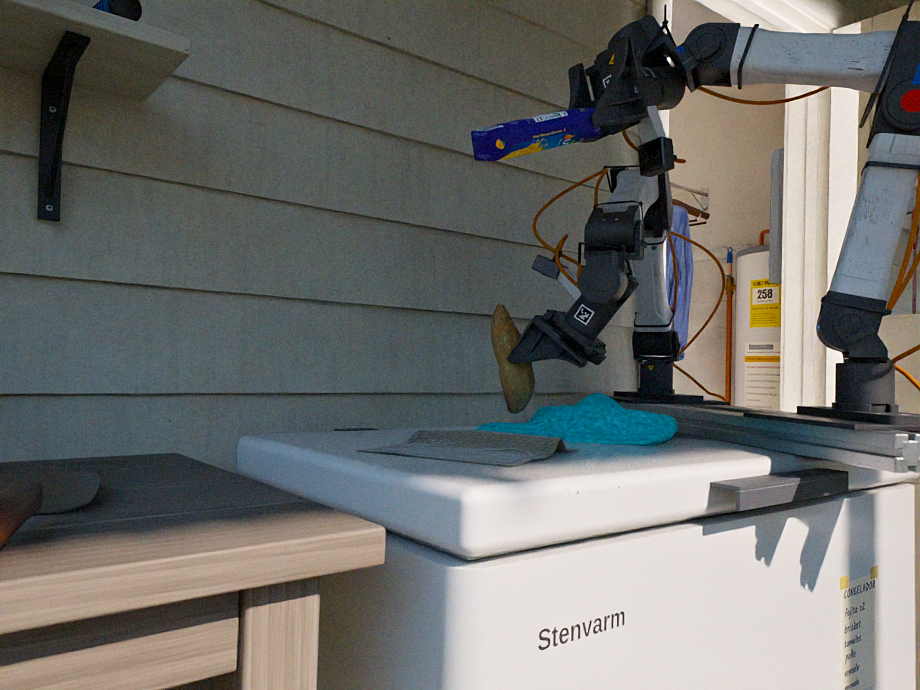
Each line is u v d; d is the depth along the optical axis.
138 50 0.824
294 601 0.539
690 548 0.744
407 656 0.616
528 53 1.445
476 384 1.350
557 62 1.497
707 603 0.762
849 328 0.856
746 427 0.976
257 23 1.097
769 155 3.362
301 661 0.543
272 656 0.529
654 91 0.944
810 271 2.259
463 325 1.341
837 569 0.942
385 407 1.234
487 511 0.570
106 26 0.776
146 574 0.449
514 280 1.417
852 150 2.145
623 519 0.673
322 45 1.164
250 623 0.519
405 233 1.262
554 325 1.058
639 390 1.394
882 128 0.856
